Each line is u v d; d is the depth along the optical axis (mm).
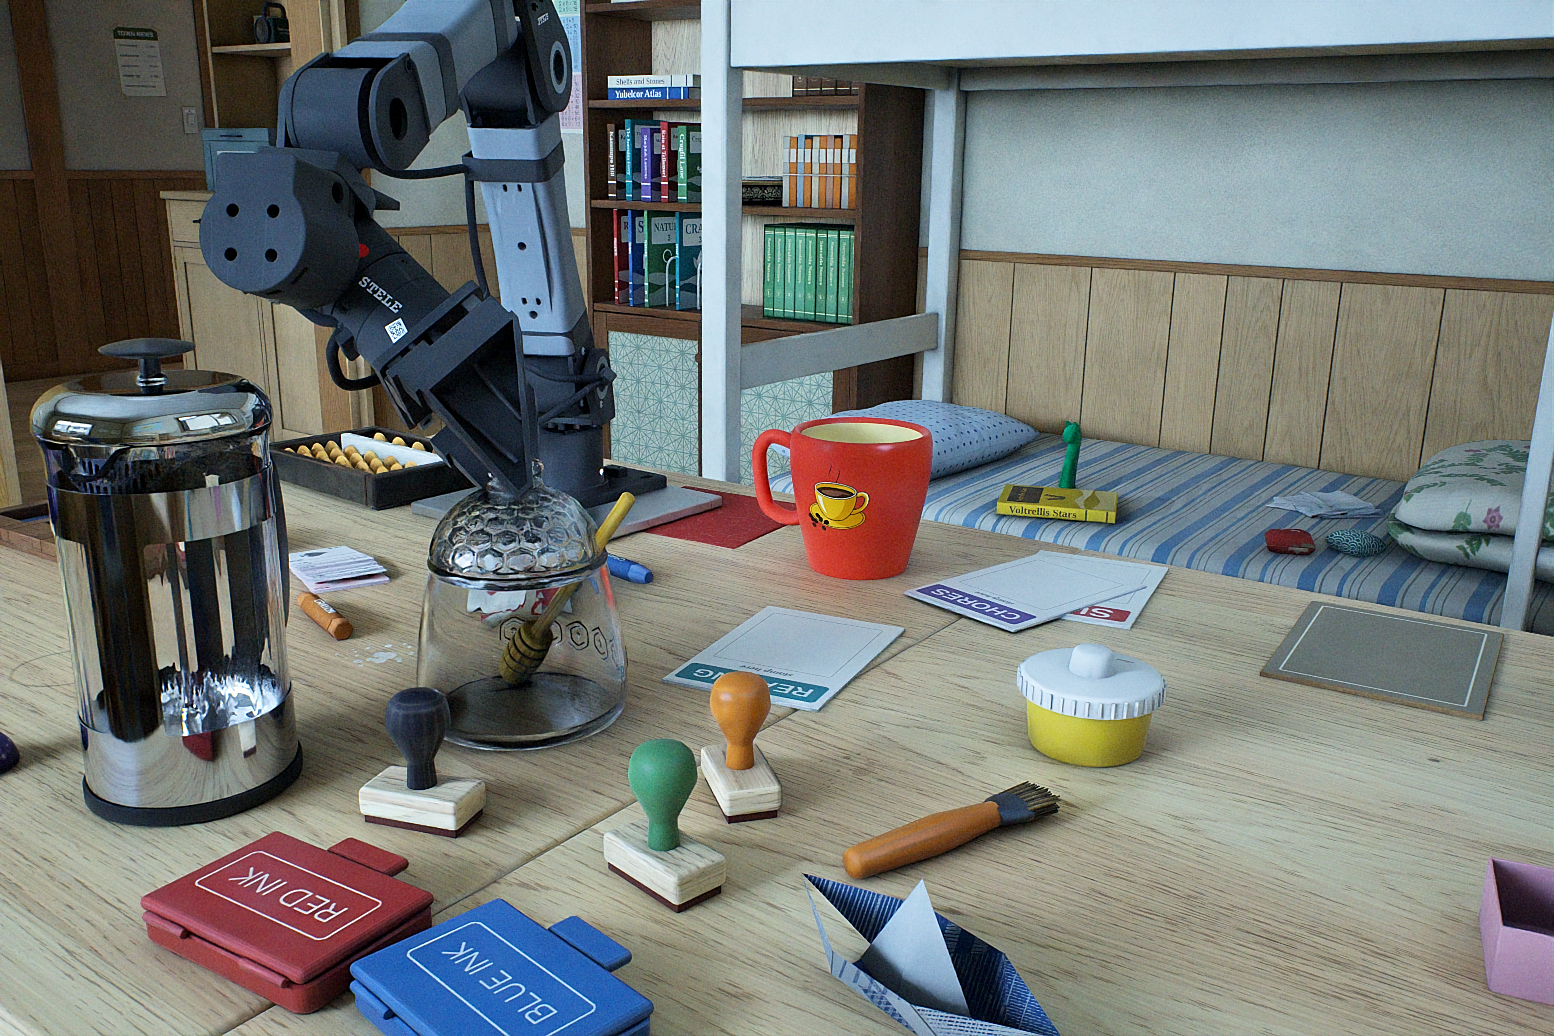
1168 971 528
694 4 3418
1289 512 2545
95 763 631
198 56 6627
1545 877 554
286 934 510
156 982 513
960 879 593
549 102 981
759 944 542
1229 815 655
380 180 3991
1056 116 3215
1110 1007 505
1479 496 2126
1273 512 2544
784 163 3419
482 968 489
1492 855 621
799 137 3376
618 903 570
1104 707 685
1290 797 674
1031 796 646
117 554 594
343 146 756
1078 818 650
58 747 712
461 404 715
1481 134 2704
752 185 3485
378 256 750
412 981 482
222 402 603
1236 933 555
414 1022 461
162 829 628
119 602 600
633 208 3682
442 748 716
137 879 584
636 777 563
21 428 5152
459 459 796
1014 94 3265
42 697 776
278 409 4528
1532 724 767
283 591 759
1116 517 2512
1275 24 1976
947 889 585
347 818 640
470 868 597
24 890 575
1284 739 742
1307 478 2829
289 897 535
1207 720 766
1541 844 632
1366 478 2856
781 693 789
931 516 2563
